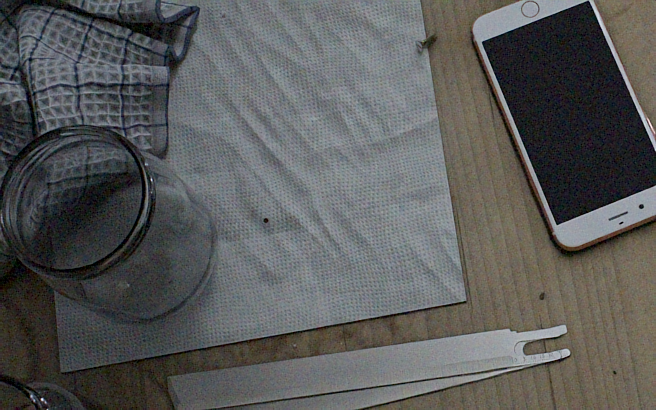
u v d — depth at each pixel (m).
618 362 0.825
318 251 0.845
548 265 0.842
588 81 0.866
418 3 0.889
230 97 0.874
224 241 0.848
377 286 0.839
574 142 0.855
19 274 0.846
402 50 0.880
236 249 0.846
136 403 0.823
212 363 0.829
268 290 0.839
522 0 0.883
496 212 0.852
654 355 0.826
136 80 0.833
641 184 0.847
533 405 0.819
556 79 0.867
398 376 0.823
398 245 0.845
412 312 0.836
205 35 0.886
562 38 0.875
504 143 0.864
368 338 0.832
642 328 0.831
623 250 0.844
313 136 0.866
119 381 0.826
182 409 0.820
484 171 0.859
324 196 0.855
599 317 0.833
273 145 0.864
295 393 0.821
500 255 0.845
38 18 0.858
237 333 0.832
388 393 0.821
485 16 0.880
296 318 0.834
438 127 0.866
